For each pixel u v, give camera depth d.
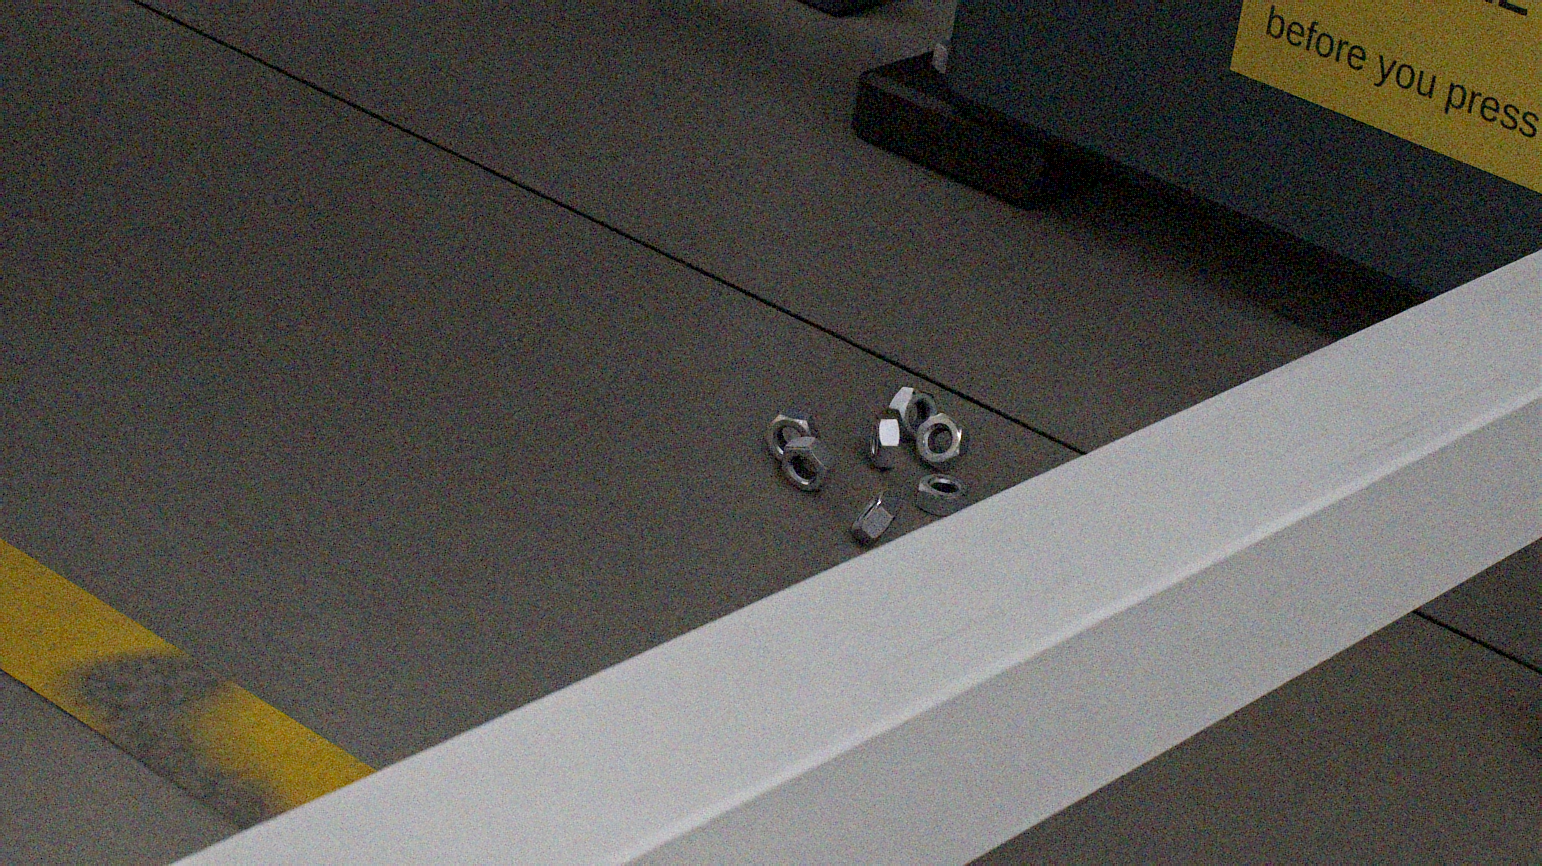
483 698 1.096
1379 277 1.394
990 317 1.404
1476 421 0.824
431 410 1.265
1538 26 1.317
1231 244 1.506
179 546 1.154
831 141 1.548
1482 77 1.337
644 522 1.212
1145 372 1.378
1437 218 1.366
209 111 1.482
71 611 1.107
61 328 1.283
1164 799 1.098
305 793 1.034
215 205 1.398
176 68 1.520
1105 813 1.086
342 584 1.147
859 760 0.663
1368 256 1.389
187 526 1.166
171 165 1.427
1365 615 0.814
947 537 0.736
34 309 1.294
